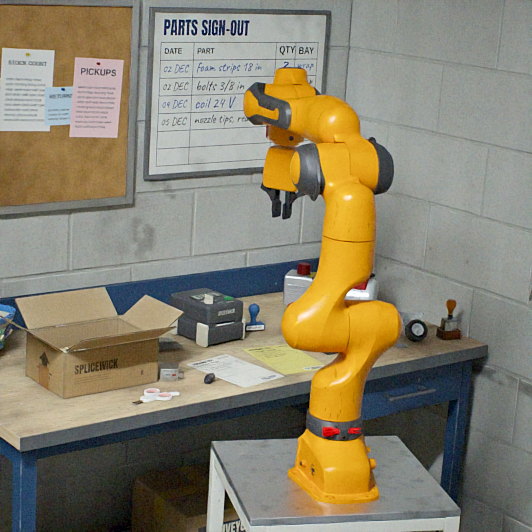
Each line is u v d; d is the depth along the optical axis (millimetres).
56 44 3388
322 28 3918
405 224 3892
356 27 3973
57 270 3568
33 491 2877
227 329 3495
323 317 2665
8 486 3637
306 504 2660
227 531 3563
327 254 2663
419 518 2669
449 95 3694
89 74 3466
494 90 3558
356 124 2740
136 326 3221
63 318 3200
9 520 3666
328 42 3941
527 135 3482
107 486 3846
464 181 3683
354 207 2624
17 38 3318
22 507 2870
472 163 3651
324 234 2669
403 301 3935
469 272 3704
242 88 3791
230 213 3884
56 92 3419
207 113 3736
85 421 2897
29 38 3338
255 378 3241
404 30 3810
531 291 3526
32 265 3517
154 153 3659
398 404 3526
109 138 3552
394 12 3835
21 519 2875
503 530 3705
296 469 2805
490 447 3710
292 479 2776
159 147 3664
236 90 3779
